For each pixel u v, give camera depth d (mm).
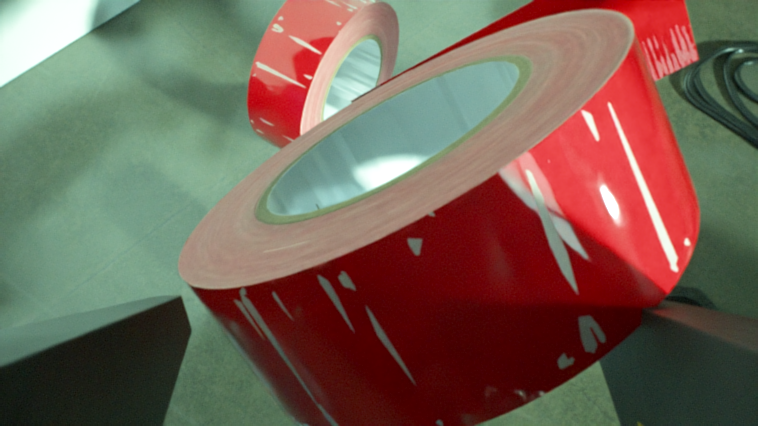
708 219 403
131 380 108
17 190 439
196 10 512
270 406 361
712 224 401
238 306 112
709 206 407
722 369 83
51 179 442
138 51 494
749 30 474
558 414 352
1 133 463
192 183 435
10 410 73
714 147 428
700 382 89
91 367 93
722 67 459
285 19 355
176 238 415
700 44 470
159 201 429
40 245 418
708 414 87
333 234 107
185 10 513
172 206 427
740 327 90
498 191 95
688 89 446
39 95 478
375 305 101
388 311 101
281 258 110
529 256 99
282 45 353
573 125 98
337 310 103
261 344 116
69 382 87
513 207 96
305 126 365
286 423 357
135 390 109
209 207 425
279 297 105
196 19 507
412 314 101
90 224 423
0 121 468
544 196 98
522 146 98
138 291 399
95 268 408
